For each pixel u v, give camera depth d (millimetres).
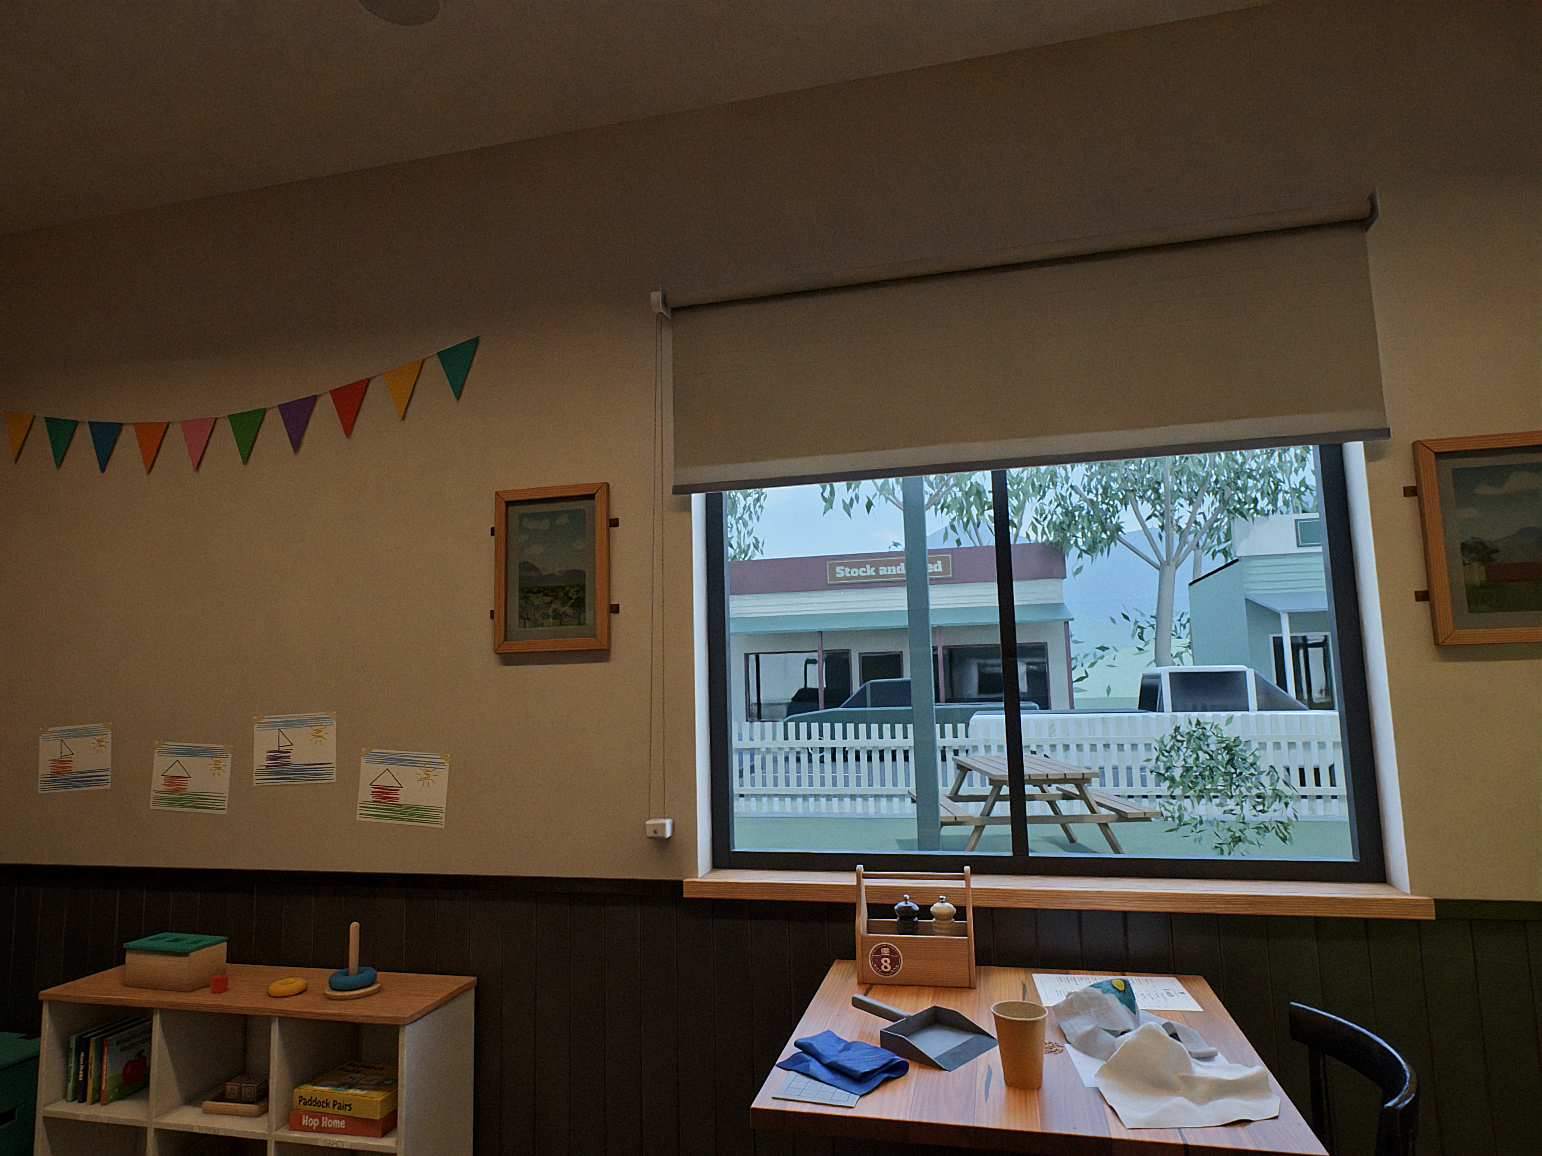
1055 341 2271
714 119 2601
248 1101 2397
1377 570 2078
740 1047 2302
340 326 2832
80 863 2846
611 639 2505
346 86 2487
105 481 2987
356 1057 2527
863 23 2301
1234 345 2170
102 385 3034
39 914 2864
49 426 3060
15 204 3026
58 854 2870
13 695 2982
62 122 2609
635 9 2234
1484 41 2144
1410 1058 1962
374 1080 2309
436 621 2640
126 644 2895
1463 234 2110
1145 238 2214
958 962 1974
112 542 2953
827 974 2085
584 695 2506
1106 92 2343
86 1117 2369
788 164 2532
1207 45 2295
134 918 2777
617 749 2466
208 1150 2438
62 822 2880
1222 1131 1316
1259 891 2065
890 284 2393
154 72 2412
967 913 2005
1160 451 2177
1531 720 1976
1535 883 1943
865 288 2408
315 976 2511
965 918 2208
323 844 2649
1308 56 2234
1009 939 2180
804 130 2531
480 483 2654
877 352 2378
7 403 3126
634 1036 2370
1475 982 1951
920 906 2236
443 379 2722
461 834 2548
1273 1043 2026
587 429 2591
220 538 2853
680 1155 2311
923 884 2228
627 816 2439
